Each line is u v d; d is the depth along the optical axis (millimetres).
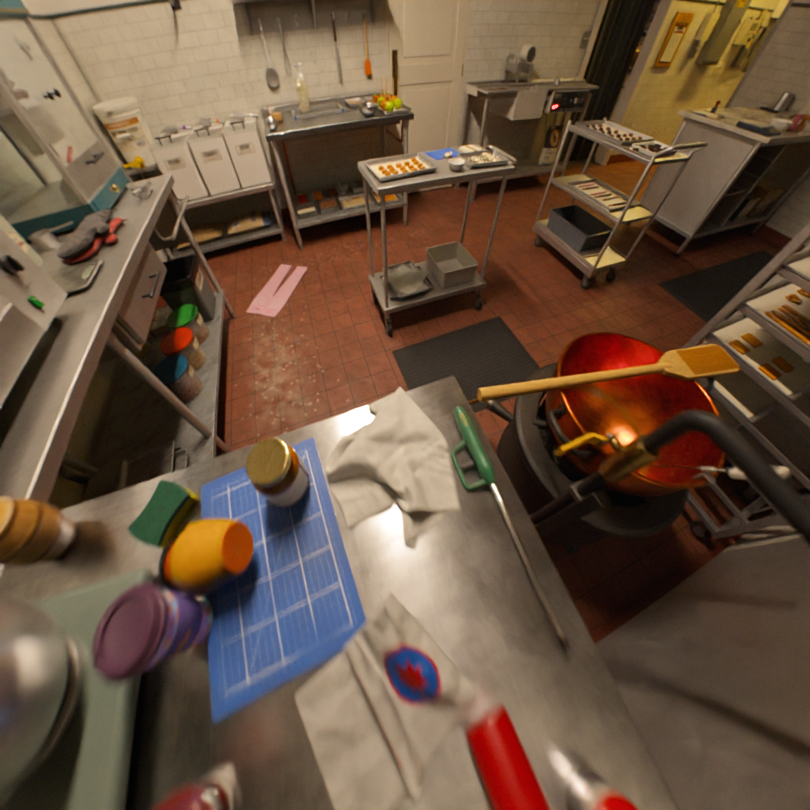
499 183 3385
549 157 3138
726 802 309
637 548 1158
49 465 510
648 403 914
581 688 311
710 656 562
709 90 3454
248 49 1978
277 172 2635
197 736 297
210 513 438
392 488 452
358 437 466
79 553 407
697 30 2855
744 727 383
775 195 2344
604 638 902
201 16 1779
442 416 529
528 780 237
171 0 1596
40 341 693
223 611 364
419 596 374
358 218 2919
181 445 1266
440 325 1969
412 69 2404
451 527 422
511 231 2695
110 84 1839
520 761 246
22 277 618
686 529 1186
